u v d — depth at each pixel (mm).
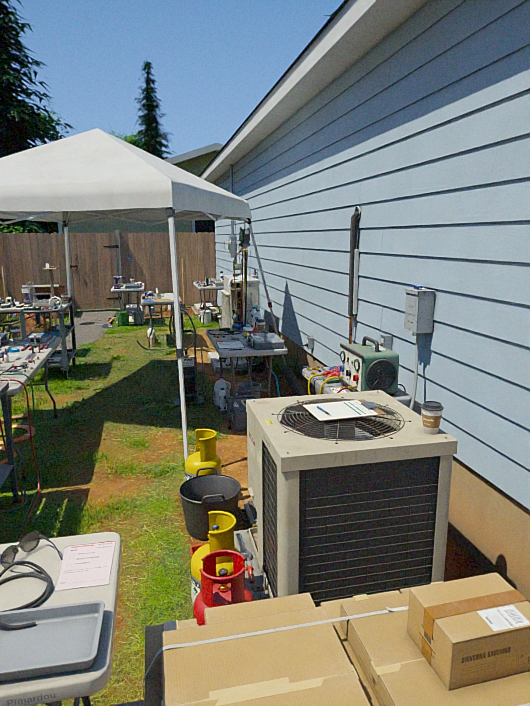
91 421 4866
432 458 2158
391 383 3121
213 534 2236
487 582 1581
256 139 7043
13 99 27787
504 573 2561
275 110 5435
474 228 2625
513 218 2329
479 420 2662
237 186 9244
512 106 2309
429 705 1339
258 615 1785
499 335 2466
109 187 3762
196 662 1479
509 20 2299
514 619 1425
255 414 2485
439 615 1442
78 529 3090
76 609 1328
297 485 2041
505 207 2382
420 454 2129
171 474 3820
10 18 27286
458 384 2825
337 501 2110
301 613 1670
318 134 4867
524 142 2249
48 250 11904
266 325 7516
